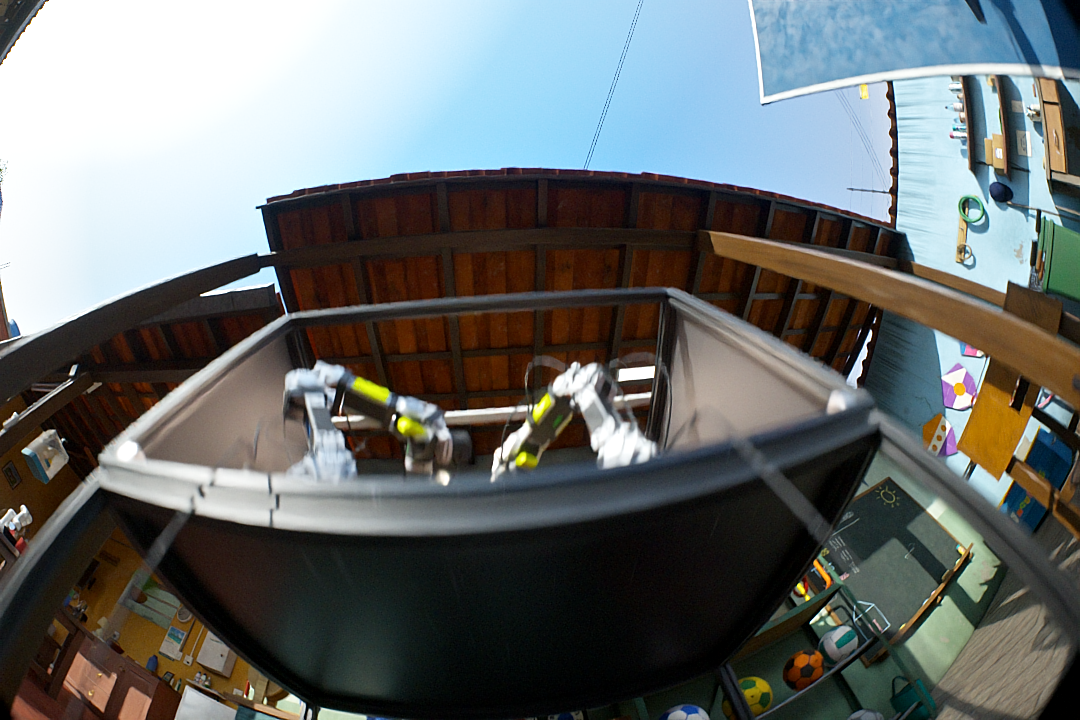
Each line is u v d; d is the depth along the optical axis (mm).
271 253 1644
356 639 434
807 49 708
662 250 2182
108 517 608
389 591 381
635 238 1865
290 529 279
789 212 2133
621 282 2131
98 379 1620
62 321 441
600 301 1068
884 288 746
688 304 958
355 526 286
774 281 2420
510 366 2560
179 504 261
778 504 419
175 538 327
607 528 316
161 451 427
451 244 1769
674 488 325
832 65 640
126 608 94
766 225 2005
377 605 393
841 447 343
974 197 1180
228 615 409
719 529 412
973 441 645
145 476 284
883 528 1548
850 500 410
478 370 2508
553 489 338
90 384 1576
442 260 1925
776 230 2163
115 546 2340
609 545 385
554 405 823
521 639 461
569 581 405
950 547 1064
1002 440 487
